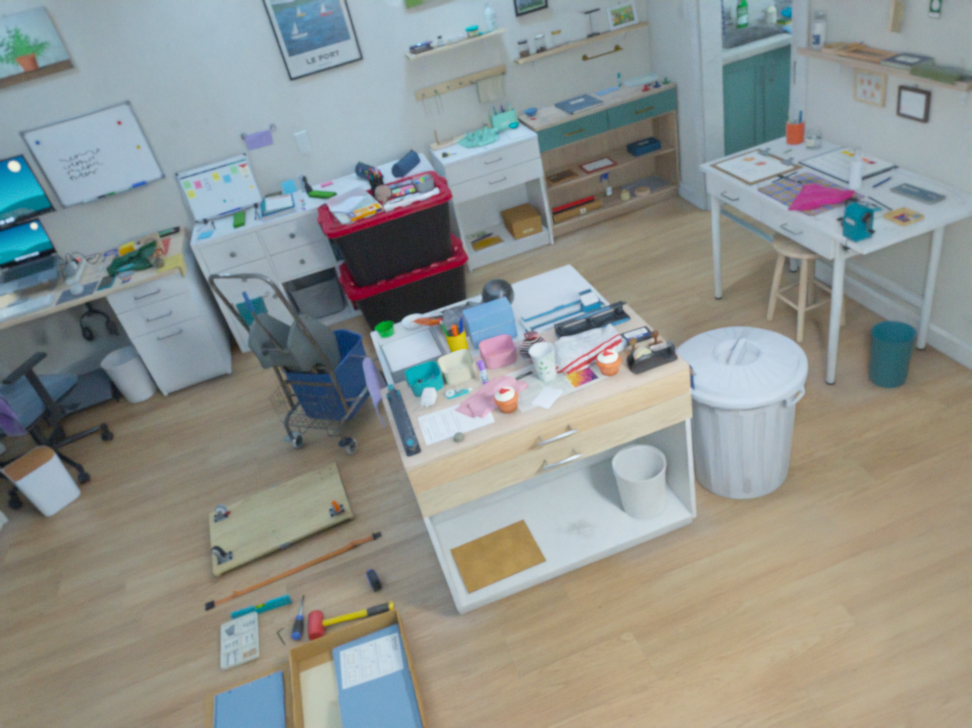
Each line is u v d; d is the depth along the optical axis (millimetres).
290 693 2472
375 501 3158
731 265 4096
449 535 2800
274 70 4146
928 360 3122
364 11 4124
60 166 4074
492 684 2342
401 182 4118
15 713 2658
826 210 2845
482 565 2631
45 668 2800
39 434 3788
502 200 4915
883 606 2269
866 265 3437
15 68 3780
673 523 2617
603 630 2412
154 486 3591
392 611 2564
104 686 2670
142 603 2967
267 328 3255
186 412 4086
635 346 2361
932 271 2962
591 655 2349
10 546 3454
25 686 2750
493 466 2213
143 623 2878
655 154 4745
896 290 3201
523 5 4328
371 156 4544
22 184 3865
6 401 3395
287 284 4631
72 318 4526
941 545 2396
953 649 2116
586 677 2291
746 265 4061
